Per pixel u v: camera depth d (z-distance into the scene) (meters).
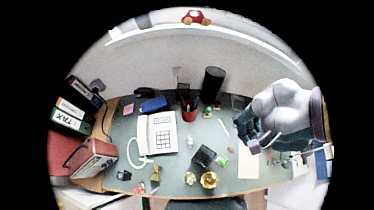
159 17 0.138
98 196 0.345
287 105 0.079
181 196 0.367
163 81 0.441
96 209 0.285
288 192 0.653
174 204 0.364
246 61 0.279
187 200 0.421
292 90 0.065
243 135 0.238
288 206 0.599
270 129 0.110
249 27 0.148
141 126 0.355
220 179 0.390
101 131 0.422
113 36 0.134
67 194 0.213
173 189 0.373
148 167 0.390
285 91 0.072
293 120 0.071
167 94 0.489
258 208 1.000
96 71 0.248
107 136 0.421
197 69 0.369
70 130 0.276
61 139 0.221
